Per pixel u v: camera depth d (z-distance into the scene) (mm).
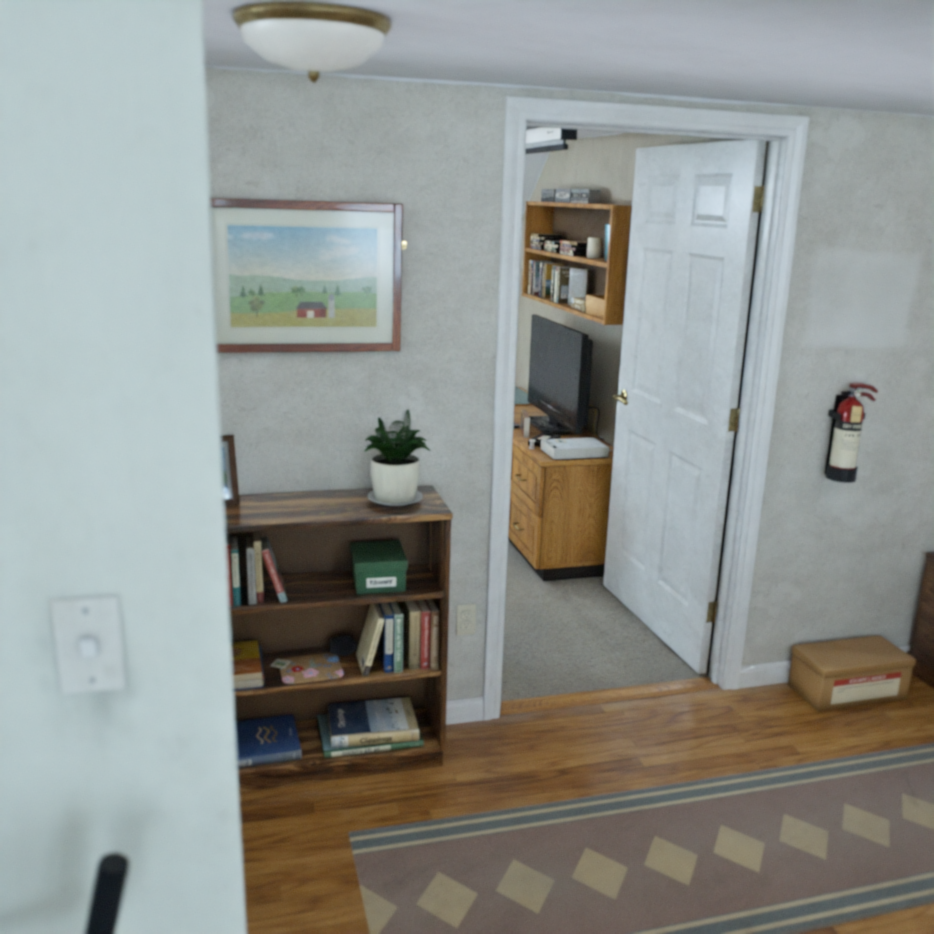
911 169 3129
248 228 2609
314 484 2887
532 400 5186
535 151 4233
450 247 2790
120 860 961
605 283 4617
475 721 3272
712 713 3368
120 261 901
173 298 924
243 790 2839
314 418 2828
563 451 4315
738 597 3428
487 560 3121
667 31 1774
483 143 2728
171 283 919
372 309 2766
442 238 2776
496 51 2094
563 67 2313
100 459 949
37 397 916
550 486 4334
